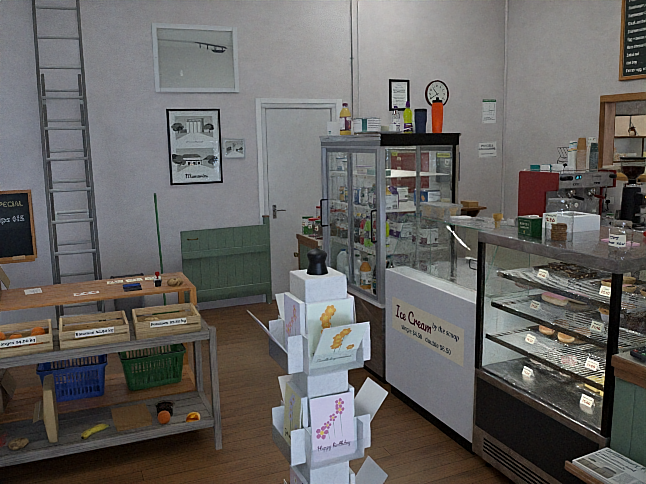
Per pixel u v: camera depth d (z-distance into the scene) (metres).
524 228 2.861
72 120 5.342
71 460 3.341
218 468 3.249
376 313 4.287
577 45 6.413
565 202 2.639
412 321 3.774
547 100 6.898
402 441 3.508
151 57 5.806
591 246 2.553
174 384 3.982
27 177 5.522
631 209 5.423
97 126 5.703
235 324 5.839
